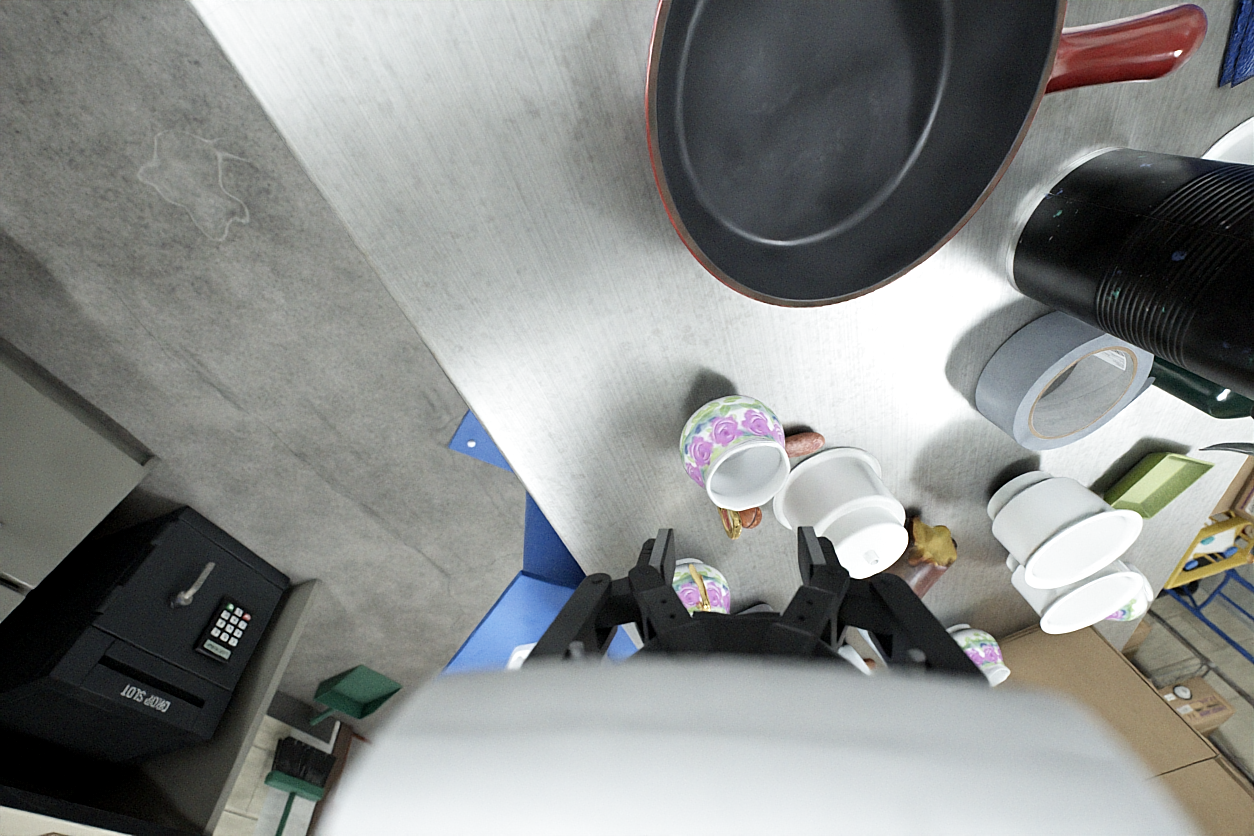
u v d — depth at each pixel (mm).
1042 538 444
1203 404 386
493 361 328
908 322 369
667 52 228
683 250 306
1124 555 655
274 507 1434
